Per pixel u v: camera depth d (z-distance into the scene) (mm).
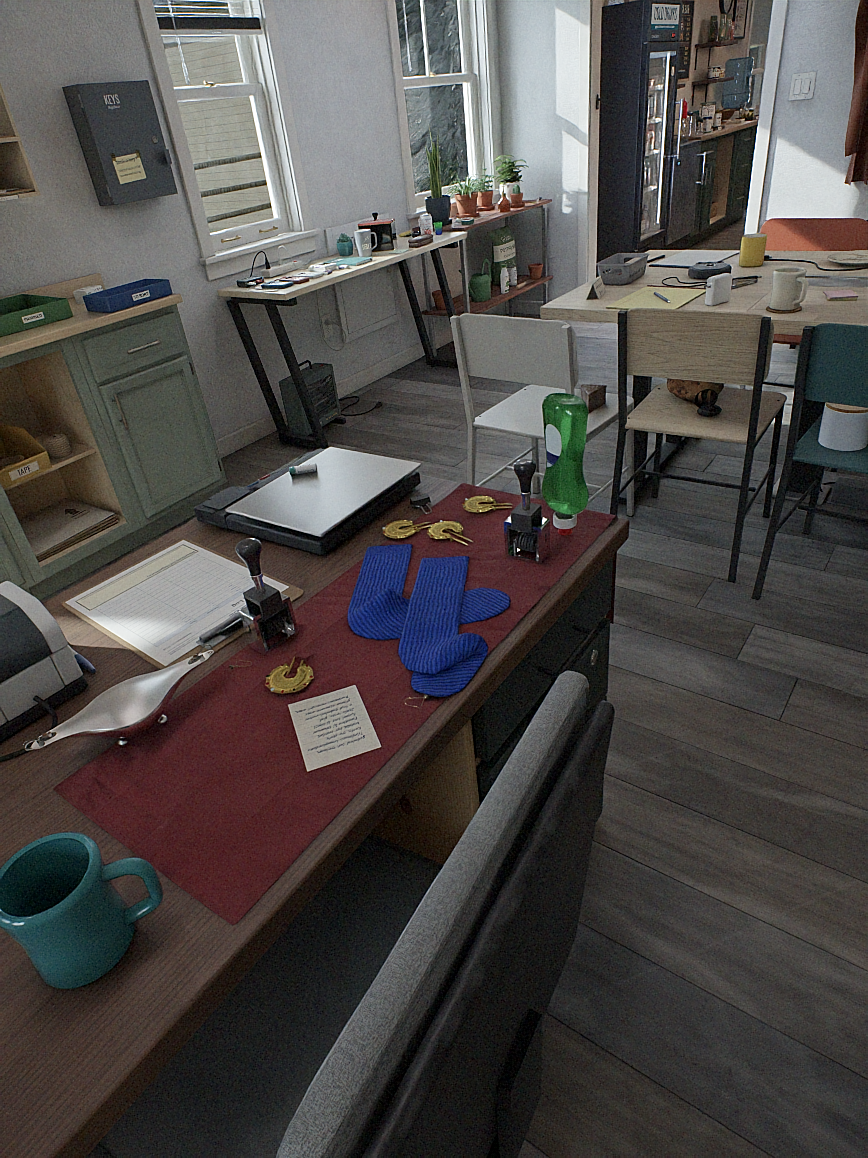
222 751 810
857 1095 1107
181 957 612
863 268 2364
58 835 606
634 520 2626
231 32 3037
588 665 1197
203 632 1002
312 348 3851
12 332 2303
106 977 604
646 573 2336
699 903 1389
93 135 2602
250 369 3554
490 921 478
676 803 1587
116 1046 557
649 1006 1244
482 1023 485
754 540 2434
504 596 996
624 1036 1209
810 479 2593
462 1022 433
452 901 472
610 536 1111
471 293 4453
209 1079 800
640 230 5342
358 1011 420
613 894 1423
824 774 1610
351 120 3676
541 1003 741
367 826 731
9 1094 537
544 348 2048
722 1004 1235
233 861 686
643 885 1432
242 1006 864
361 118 3726
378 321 4195
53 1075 544
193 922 638
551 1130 1110
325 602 1038
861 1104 1097
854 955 1280
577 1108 1130
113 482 2622
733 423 2155
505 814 526
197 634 999
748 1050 1173
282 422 3565
